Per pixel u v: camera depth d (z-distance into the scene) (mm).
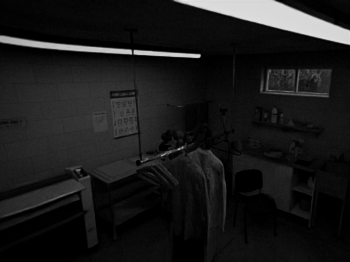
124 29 1604
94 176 3549
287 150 4509
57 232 3566
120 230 3836
